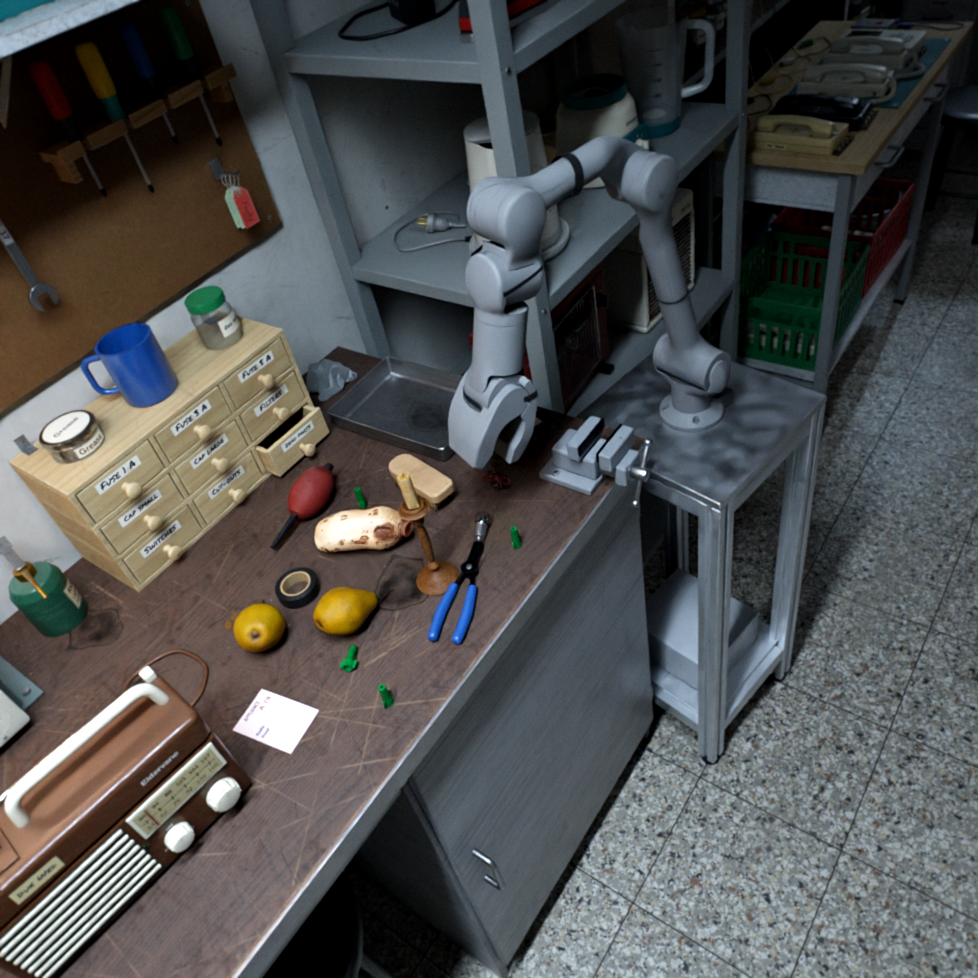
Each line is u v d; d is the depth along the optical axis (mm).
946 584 1993
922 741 1731
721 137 1657
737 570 2132
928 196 2991
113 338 1160
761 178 1977
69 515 1125
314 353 1565
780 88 2141
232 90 1263
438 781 1046
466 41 1124
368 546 1138
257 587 1158
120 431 1138
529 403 1029
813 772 1724
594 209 1493
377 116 1515
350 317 1614
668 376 1317
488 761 1151
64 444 1079
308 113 1324
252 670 1055
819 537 2162
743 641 1735
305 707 999
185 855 890
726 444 1300
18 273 1078
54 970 806
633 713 1642
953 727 1741
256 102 1303
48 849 753
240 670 1058
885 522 2159
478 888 1261
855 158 1797
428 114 1620
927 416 2410
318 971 1048
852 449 2368
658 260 1110
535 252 930
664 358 1298
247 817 910
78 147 1042
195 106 1208
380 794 908
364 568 1148
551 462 1219
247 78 1278
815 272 2513
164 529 1195
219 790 879
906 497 2207
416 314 1772
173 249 1248
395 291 1696
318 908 1104
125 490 1117
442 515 1197
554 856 1511
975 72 3343
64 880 777
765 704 1852
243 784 919
